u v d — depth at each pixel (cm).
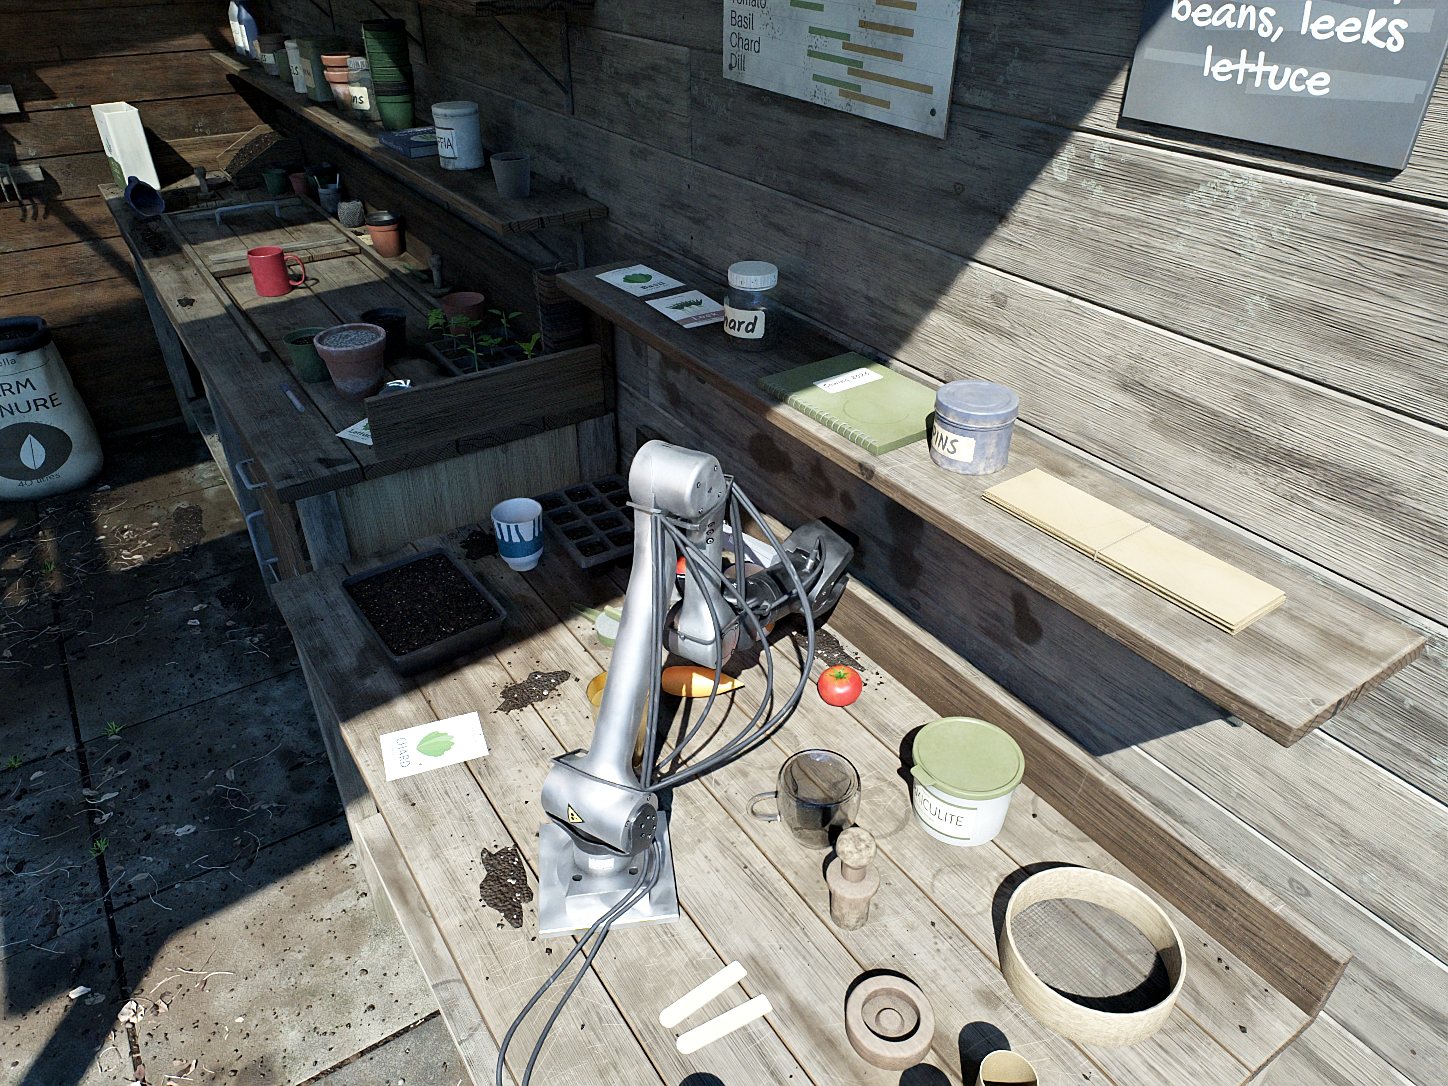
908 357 121.8
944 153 107.2
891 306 121.5
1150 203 89.1
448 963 158.8
